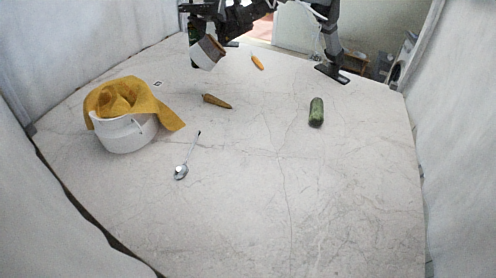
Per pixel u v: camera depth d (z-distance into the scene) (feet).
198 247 1.278
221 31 2.281
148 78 2.816
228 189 1.694
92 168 1.582
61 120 1.934
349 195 1.746
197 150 1.970
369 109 2.803
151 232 1.290
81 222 0.914
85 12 2.163
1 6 0.968
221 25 2.268
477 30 1.508
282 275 1.190
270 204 1.629
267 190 1.730
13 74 1.389
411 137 2.428
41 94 1.875
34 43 1.573
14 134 0.827
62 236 0.413
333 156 2.095
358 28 8.780
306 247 1.366
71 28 2.064
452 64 1.971
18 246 0.179
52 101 2.051
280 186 1.773
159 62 3.197
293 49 10.595
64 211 0.767
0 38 1.087
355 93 3.083
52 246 0.327
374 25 8.408
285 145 2.152
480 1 1.434
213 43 2.164
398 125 2.594
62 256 0.343
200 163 1.860
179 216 1.439
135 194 1.501
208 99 2.482
